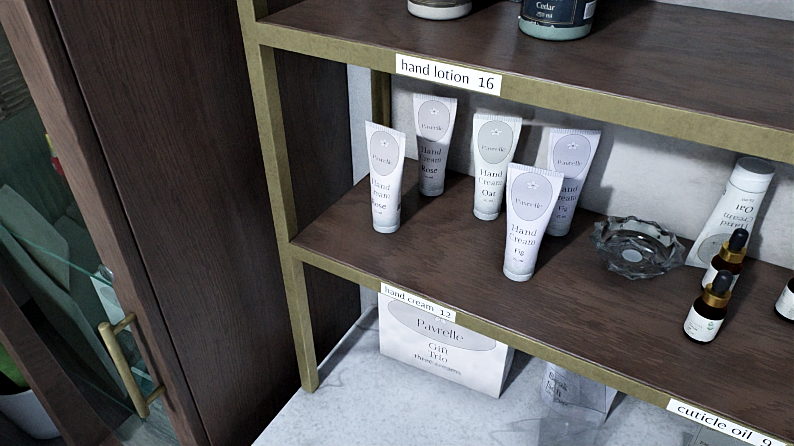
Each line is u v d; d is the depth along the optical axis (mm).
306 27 492
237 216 687
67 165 509
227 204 665
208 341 711
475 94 710
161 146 554
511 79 411
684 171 628
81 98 468
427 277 615
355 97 819
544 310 575
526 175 549
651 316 567
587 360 525
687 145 611
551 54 438
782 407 482
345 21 504
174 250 612
